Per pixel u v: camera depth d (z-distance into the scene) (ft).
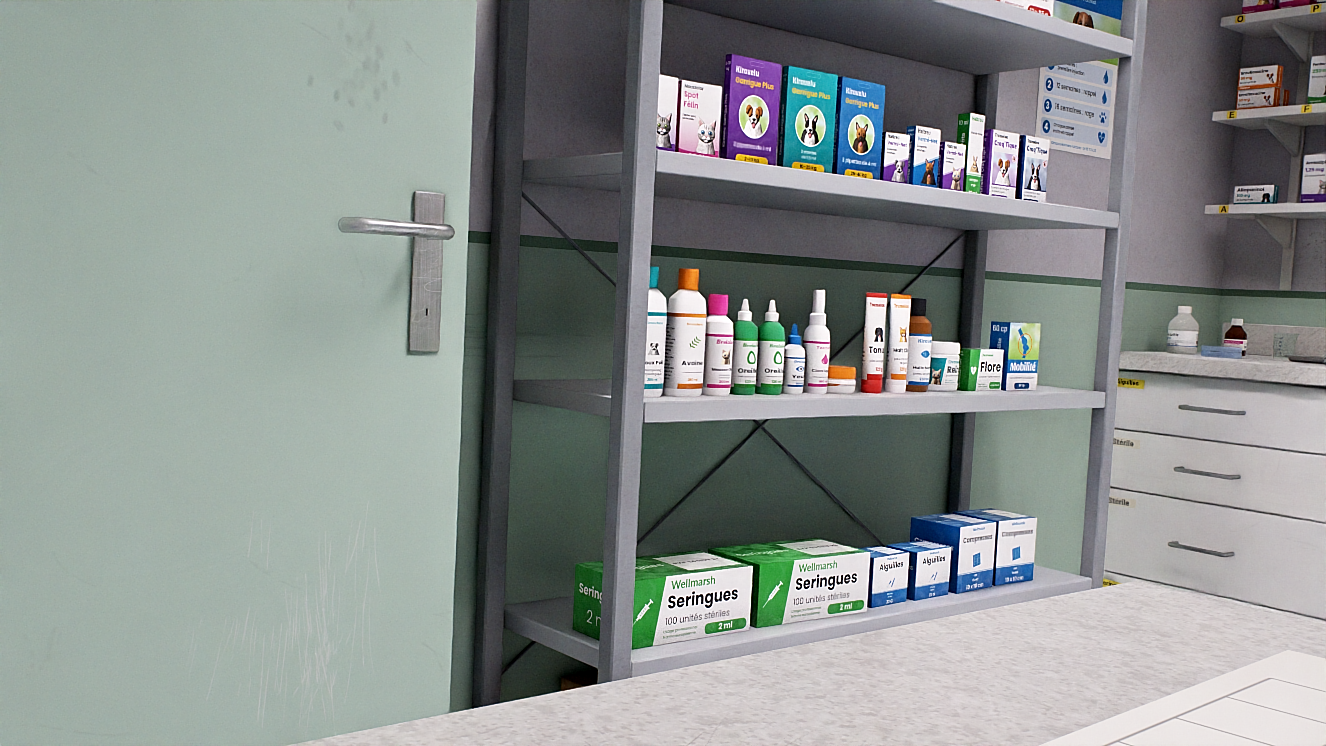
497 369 6.461
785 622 6.613
